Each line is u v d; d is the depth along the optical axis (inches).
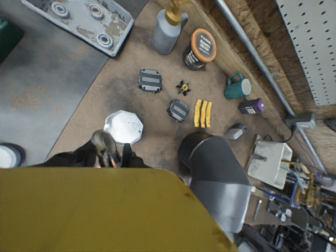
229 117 20.44
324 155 30.94
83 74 10.36
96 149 3.57
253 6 10.26
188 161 13.03
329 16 8.15
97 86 10.95
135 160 3.40
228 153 10.42
